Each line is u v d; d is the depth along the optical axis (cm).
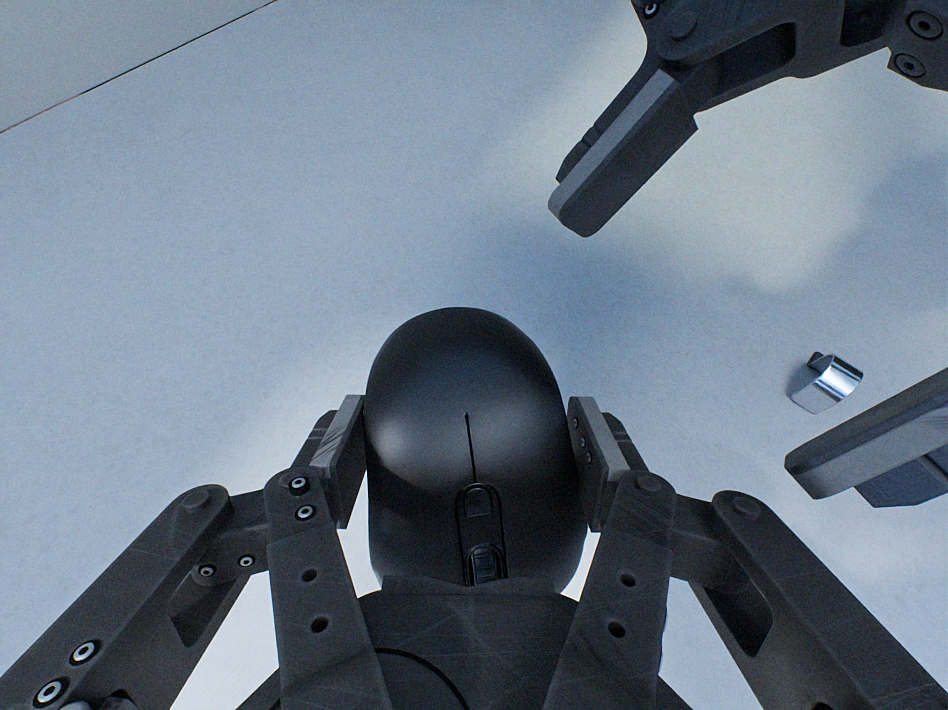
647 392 30.0
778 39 9.3
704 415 29.4
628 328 32.9
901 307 36.0
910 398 7.2
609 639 5.9
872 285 37.2
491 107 47.9
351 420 11.9
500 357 12.4
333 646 5.8
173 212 36.0
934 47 7.1
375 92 47.9
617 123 9.7
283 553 7.2
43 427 25.8
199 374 28.4
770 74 9.4
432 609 6.9
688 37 8.7
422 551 11.7
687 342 32.5
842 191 44.1
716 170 44.5
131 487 24.4
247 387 28.1
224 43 51.2
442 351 12.5
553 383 12.5
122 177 37.8
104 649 6.2
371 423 11.8
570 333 32.2
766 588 7.4
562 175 11.0
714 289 35.6
